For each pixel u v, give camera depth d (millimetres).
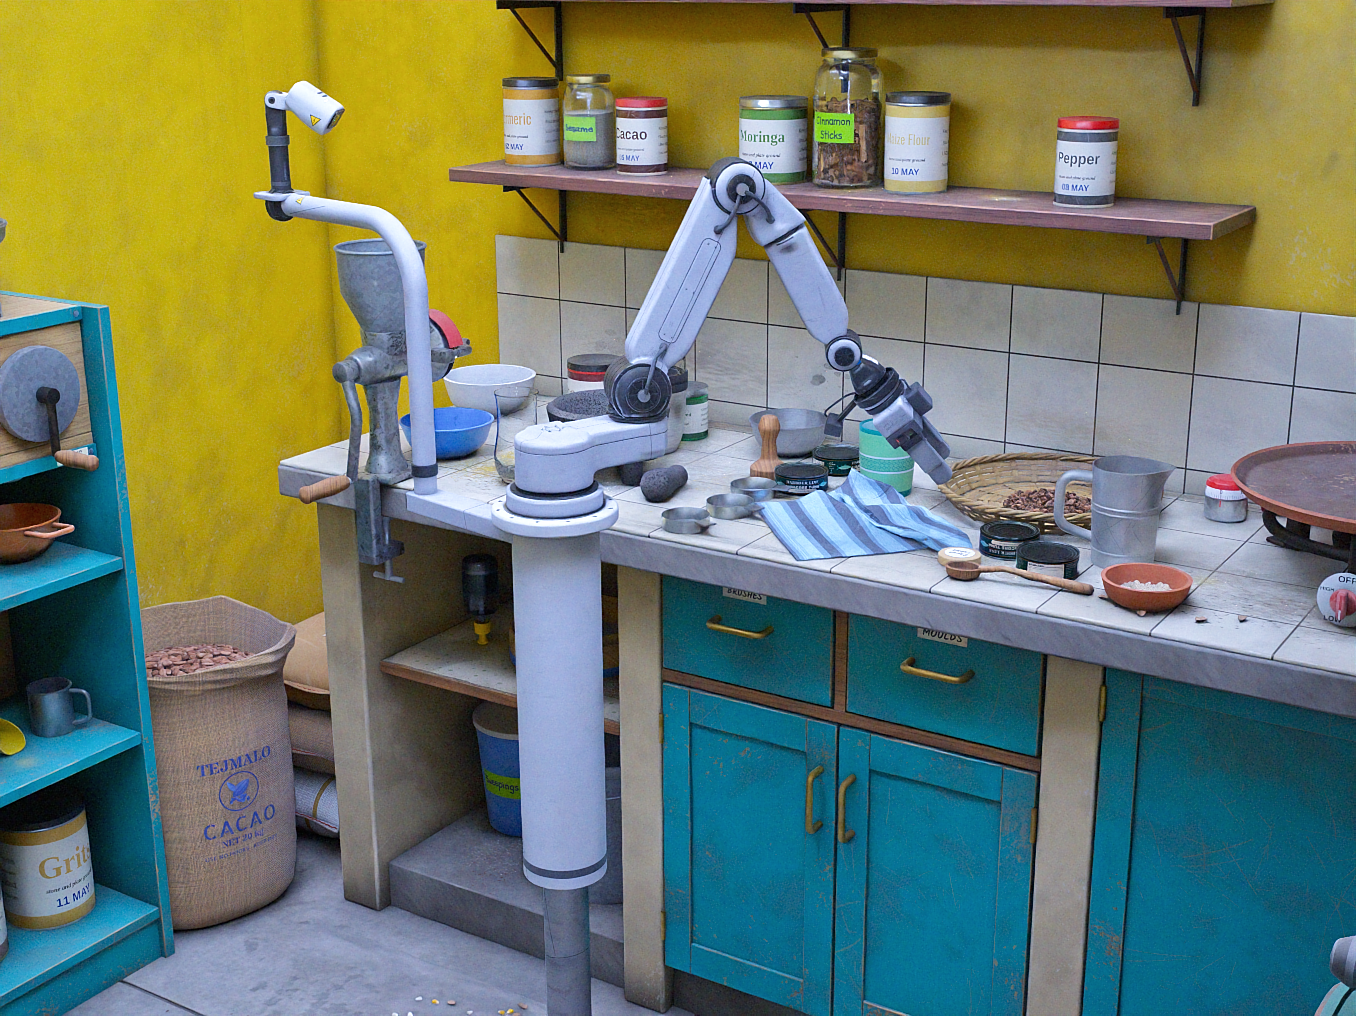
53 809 3012
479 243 3440
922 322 2958
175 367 3359
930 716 2516
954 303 2918
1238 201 2641
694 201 2315
